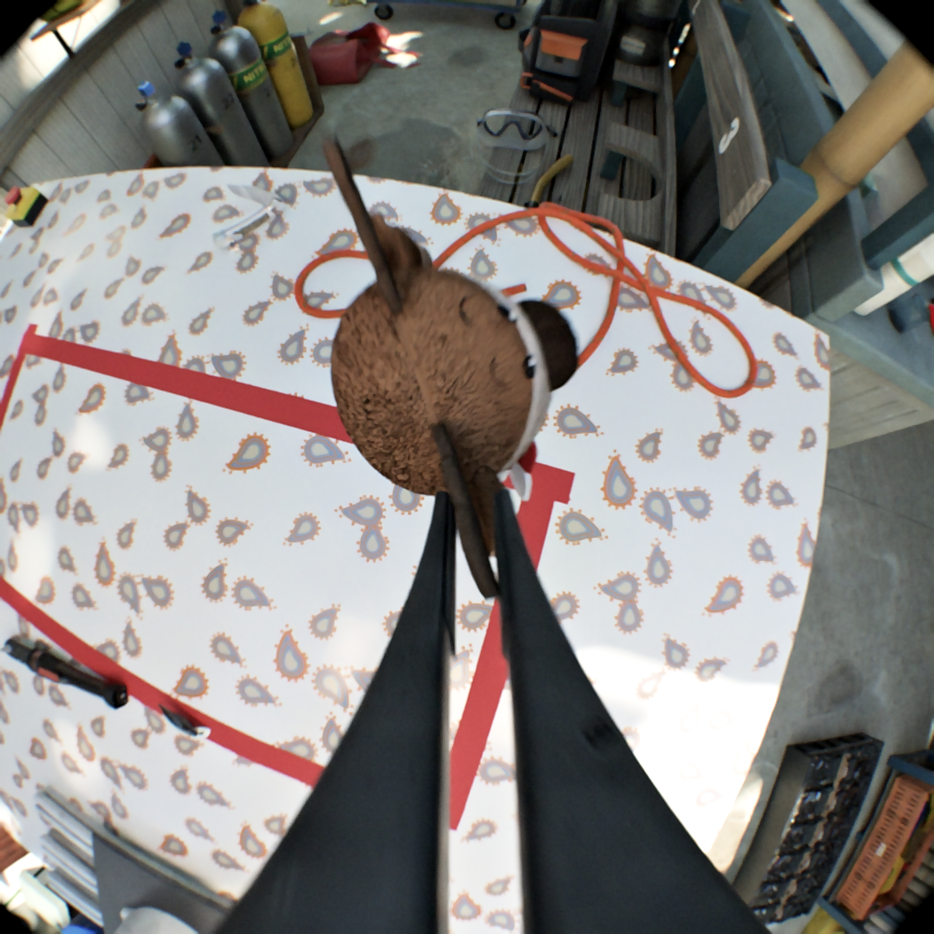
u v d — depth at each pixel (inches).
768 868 40.34
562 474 18.12
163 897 13.05
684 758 16.46
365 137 61.57
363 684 16.89
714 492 18.10
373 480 18.00
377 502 17.89
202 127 39.54
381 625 17.24
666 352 18.94
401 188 20.01
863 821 45.92
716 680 16.97
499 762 16.48
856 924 31.29
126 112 34.70
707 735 16.60
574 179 40.54
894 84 8.59
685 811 16.04
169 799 15.71
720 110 20.85
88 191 20.53
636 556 17.71
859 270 17.44
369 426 4.80
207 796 15.86
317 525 17.73
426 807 2.14
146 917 12.05
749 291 31.07
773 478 18.23
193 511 17.72
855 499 54.26
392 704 2.66
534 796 2.16
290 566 17.49
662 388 18.70
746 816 47.46
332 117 62.48
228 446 18.12
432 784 2.27
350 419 4.95
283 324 18.90
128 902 12.75
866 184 19.24
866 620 51.63
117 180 20.56
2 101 17.19
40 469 17.85
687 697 16.88
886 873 33.23
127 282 19.32
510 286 19.24
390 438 4.77
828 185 16.61
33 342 18.88
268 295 19.11
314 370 18.61
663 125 34.75
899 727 48.63
